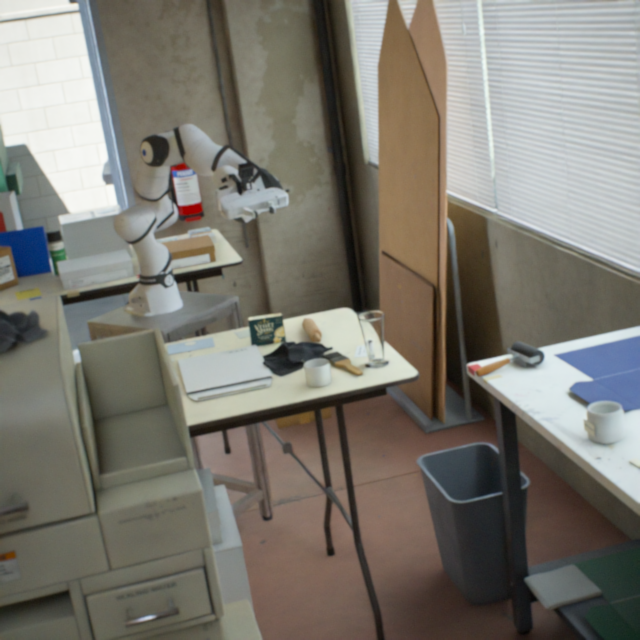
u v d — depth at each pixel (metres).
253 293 6.480
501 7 3.831
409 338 4.951
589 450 2.369
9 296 4.393
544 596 2.984
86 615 1.362
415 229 4.799
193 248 4.453
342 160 6.185
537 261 3.900
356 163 6.125
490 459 3.539
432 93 4.437
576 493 3.961
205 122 6.126
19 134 9.793
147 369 1.631
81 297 4.381
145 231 3.624
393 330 5.188
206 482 3.292
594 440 2.398
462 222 4.595
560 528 3.734
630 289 3.258
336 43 6.022
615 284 3.346
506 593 3.347
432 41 4.379
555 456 4.107
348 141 6.201
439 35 4.294
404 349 5.042
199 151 3.303
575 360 2.901
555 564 3.152
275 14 5.958
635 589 2.973
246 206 3.032
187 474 1.400
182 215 6.095
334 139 6.141
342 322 3.447
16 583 1.326
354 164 6.174
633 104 3.074
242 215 3.040
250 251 6.403
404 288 4.959
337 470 4.422
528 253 3.966
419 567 3.613
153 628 1.392
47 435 1.284
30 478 1.293
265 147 6.151
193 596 1.387
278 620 3.420
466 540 3.243
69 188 10.036
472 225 4.483
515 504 3.036
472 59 4.192
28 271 4.705
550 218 3.780
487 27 3.982
